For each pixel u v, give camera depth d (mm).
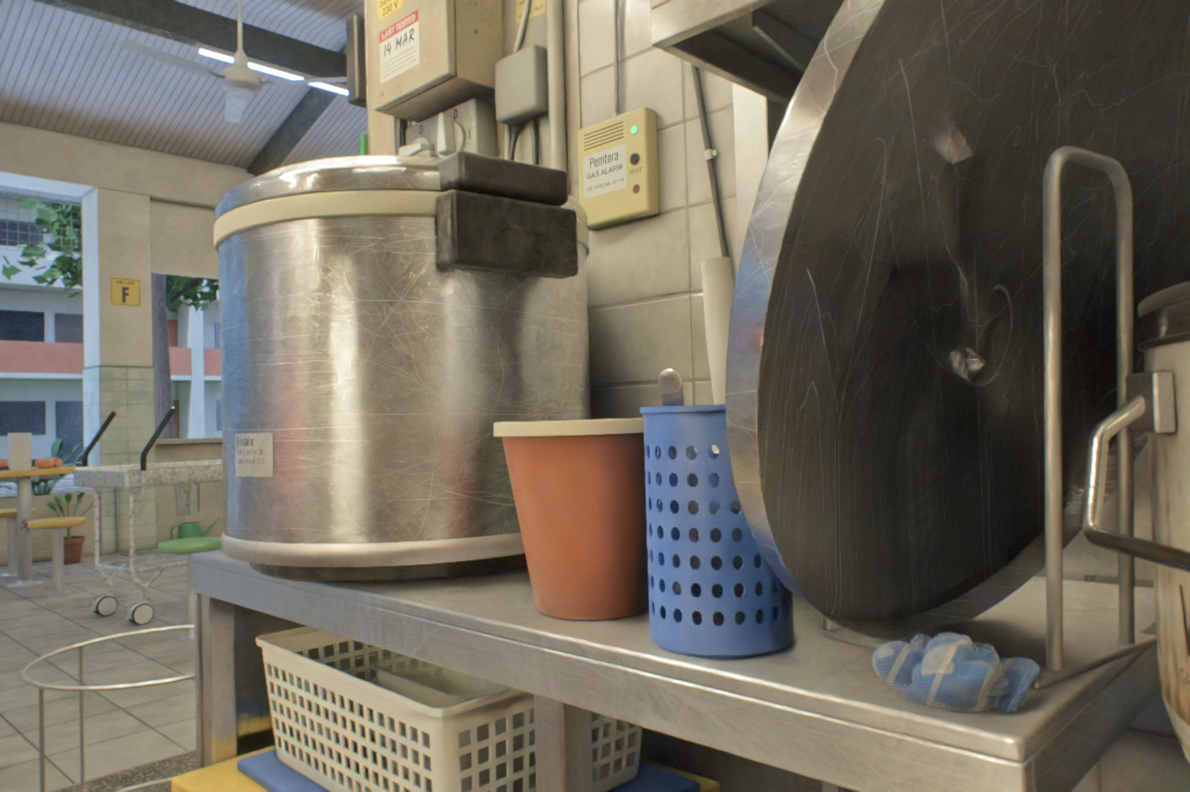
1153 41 516
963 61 456
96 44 6075
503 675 609
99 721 2850
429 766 909
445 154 1211
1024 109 505
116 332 6936
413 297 762
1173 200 585
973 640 512
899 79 423
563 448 591
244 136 7467
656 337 1017
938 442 574
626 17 1049
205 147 7472
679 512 511
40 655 3731
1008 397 601
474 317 781
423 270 765
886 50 394
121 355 6956
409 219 763
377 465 753
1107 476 626
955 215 509
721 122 951
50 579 5699
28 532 5523
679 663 500
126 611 4601
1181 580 372
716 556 523
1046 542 453
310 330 763
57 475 5664
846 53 334
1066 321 604
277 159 7587
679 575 511
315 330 762
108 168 6941
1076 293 600
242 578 908
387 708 754
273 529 775
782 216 344
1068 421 619
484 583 762
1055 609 449
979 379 581
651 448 530
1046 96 511
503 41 1209
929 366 545
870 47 378
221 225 830
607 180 1041
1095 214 579
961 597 583
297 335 767
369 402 755
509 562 817
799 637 546
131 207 7055
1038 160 532
